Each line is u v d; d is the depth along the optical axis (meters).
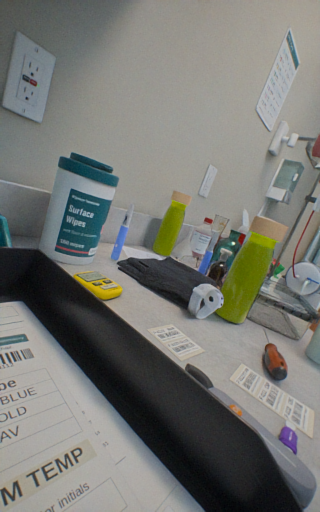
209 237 0.943
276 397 0.313
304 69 1.221
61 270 0.285
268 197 1.547
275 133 1.273
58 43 0.463
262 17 0.843
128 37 0.550
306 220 2.364
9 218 0.505
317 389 0.367
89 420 0.193
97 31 0.502
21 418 0.176
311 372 0.411
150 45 0.595
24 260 0.310
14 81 0.435
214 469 0.173
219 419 0.172
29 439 0.165
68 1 0.448
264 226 0.448
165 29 0.606
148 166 0.747
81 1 0.462
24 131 0.481
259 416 0.272
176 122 0.756
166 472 0.177
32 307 0.307
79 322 0.264
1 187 0.472
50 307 0.297
